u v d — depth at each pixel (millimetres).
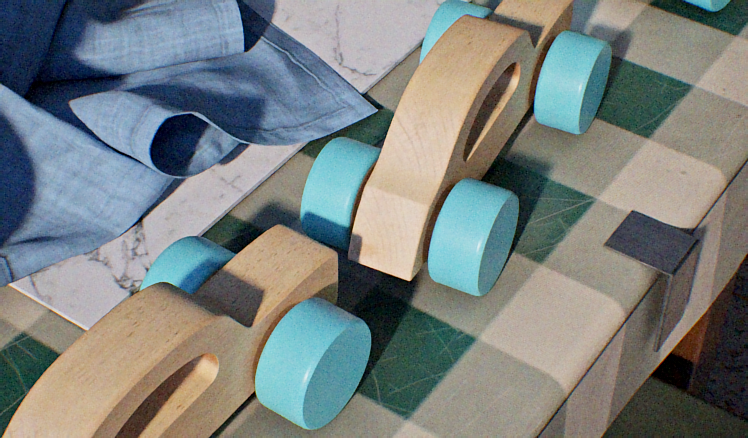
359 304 485
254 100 553
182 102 520
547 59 534
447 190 480
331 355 423
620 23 616
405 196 469
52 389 376
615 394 522
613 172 539
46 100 548
